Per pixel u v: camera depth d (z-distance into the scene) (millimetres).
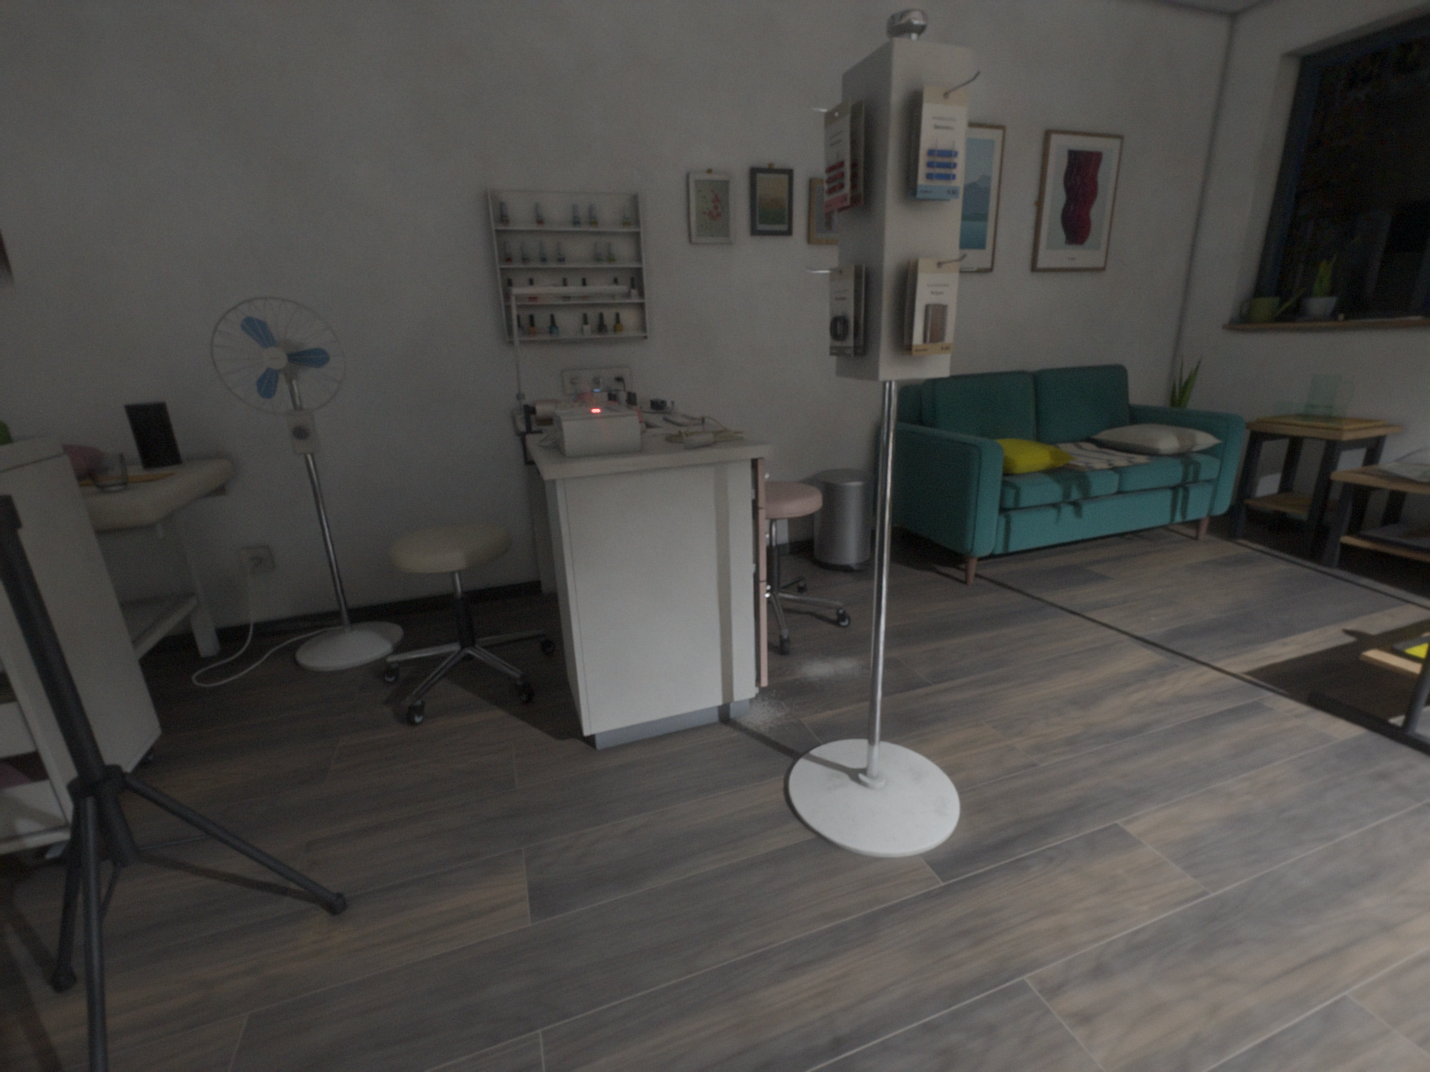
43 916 1238
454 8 2094
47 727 1299
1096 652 2069
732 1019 1006
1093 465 2629
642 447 1597
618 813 1449
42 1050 998
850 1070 931
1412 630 2134
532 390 2493
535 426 2035
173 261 2029
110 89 1877
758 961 1097
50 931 1205
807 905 1200
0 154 1838
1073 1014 995
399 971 1103
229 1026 1024
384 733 1779
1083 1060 933
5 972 1128
